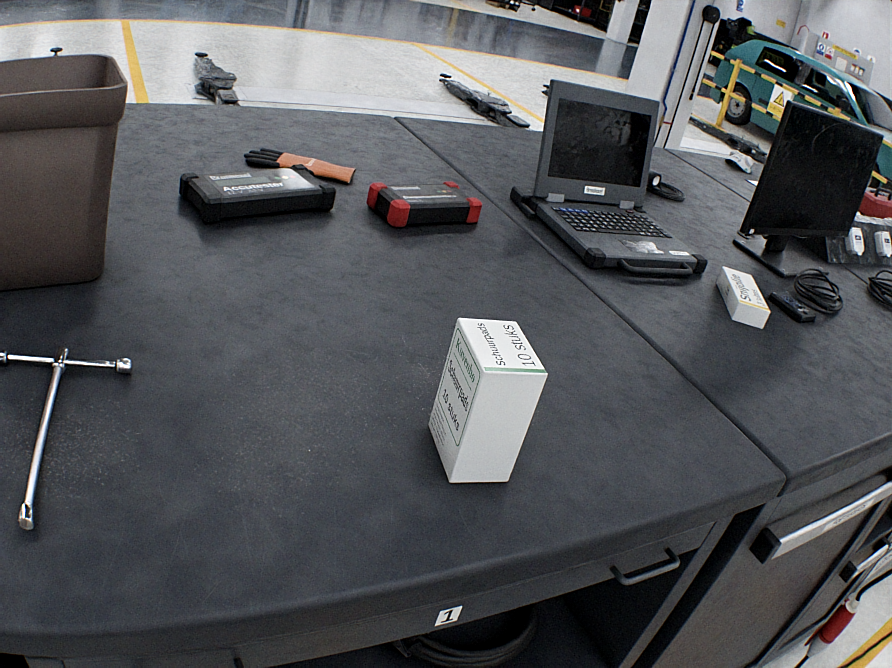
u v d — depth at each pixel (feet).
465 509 2.523
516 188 5.319
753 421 3.465
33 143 2.633
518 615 3.987
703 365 3.851
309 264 3.799
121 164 4.388
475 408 2.456
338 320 3.397
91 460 2.259
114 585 1.869
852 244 6.329
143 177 4.285
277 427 2.661
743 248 5.743
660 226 5.388
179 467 2.355
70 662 1.851
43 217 2.843
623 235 5.004
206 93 17.110
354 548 2.252
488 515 2.522
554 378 3.396
